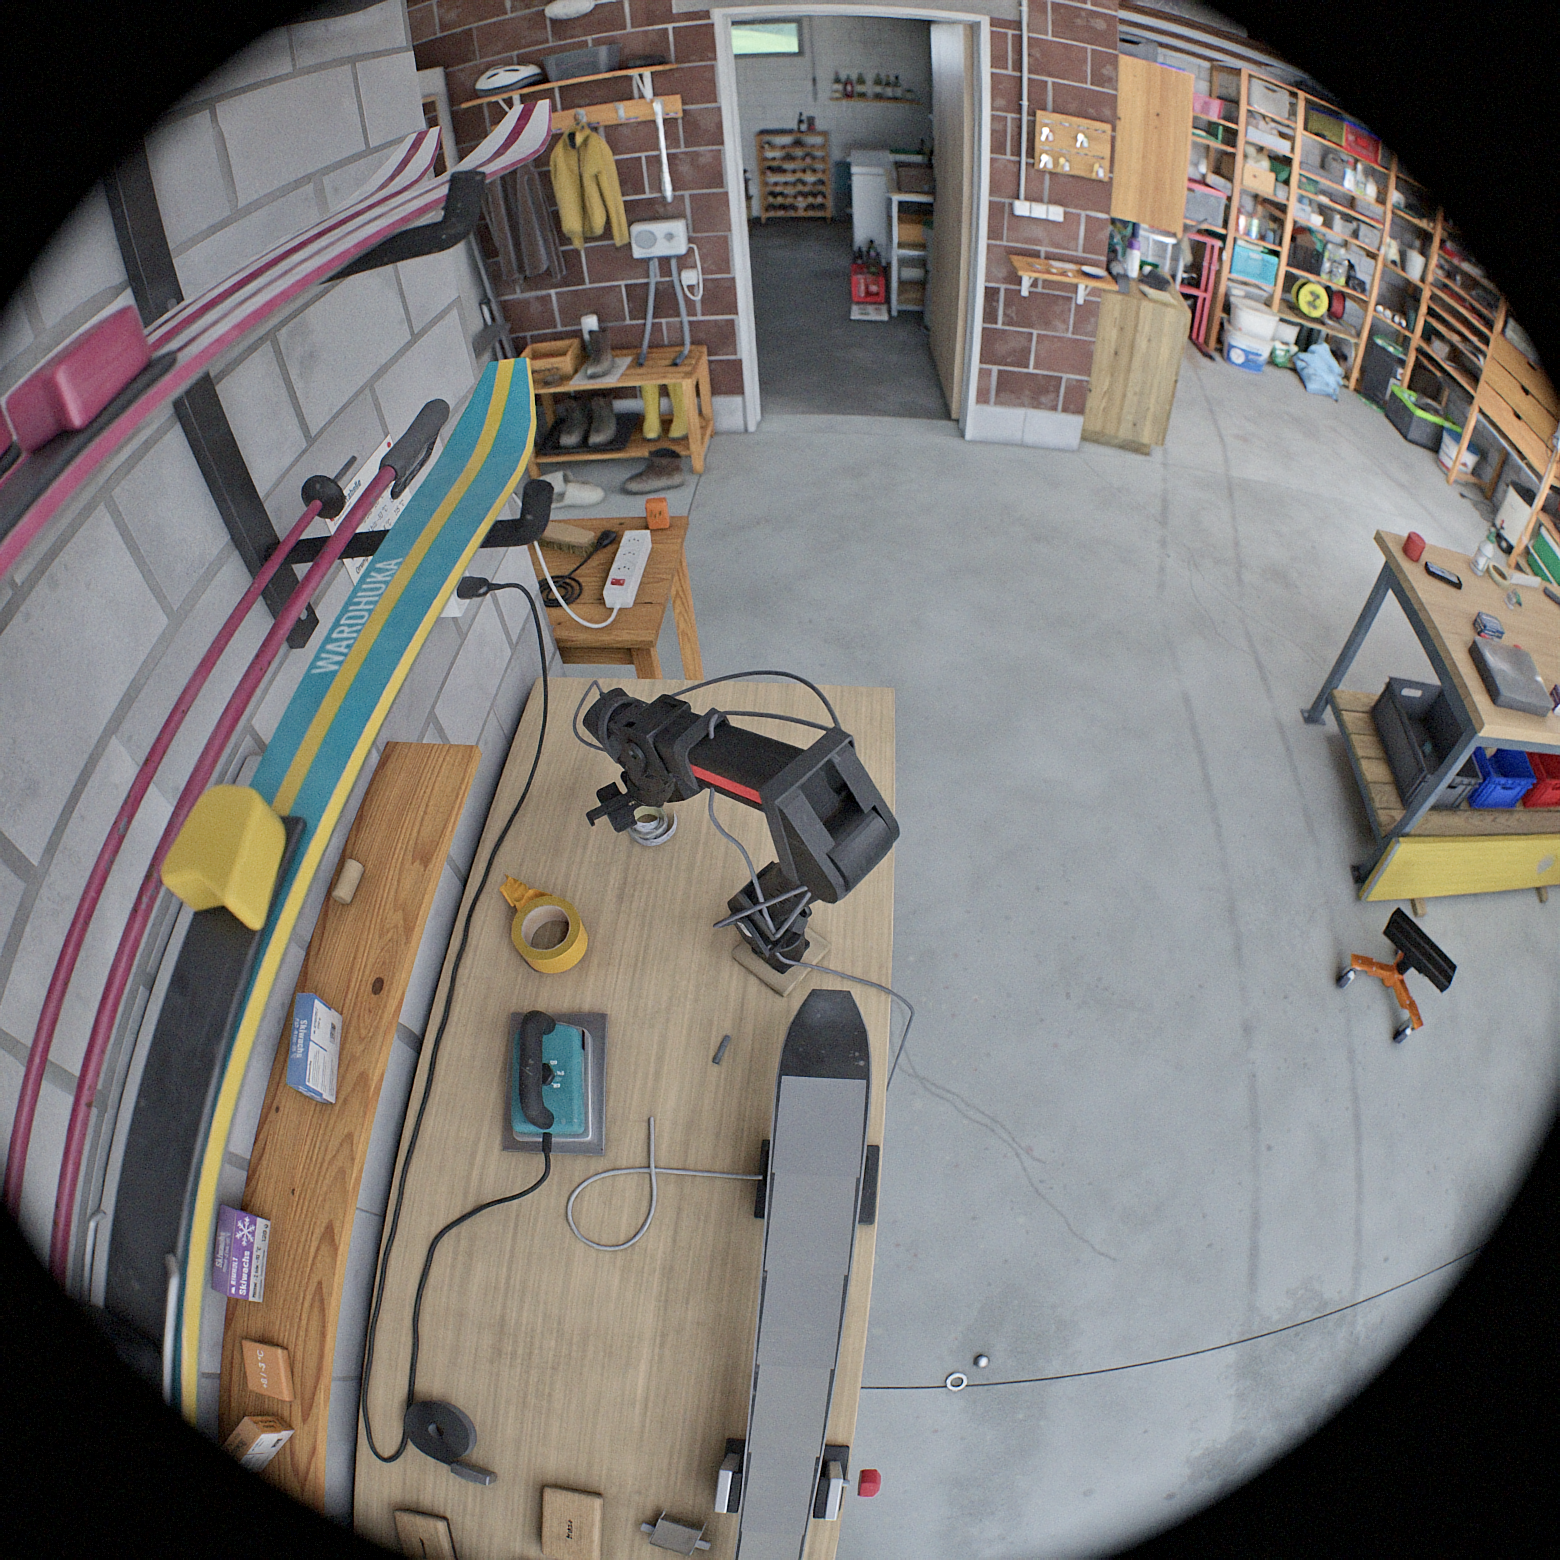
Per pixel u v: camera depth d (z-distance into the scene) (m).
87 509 0.410
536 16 1.853
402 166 0.598
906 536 2.923
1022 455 3.279
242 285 0.396
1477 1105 1.362
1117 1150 1.557
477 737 1.191
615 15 1.877
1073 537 2.899
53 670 0.398
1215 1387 1.109
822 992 0.928
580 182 2.399
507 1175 0.856
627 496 3.196
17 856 0.362
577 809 1.191
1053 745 2.288
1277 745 2.230
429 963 1.039
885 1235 1.501
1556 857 1.606
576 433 3.249
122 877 0.480
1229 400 3.757
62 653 0.406
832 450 3.332
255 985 0.352
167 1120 0.292
